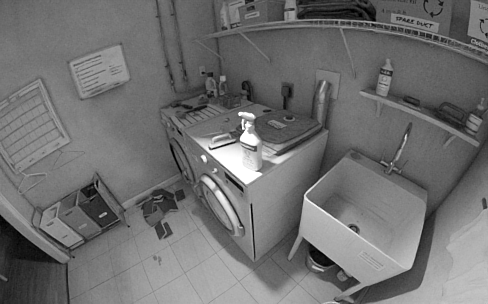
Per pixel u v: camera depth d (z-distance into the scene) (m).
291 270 1.222
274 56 1.182
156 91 1.488
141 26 1.081
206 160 0.957
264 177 0.749
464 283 0.150
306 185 1.157
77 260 1.199
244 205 0.823
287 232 1.433
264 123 0.981
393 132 0.760
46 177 0.981
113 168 1.518
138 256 1.338
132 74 1.258
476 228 0.200
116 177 1.578
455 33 0.285
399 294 0.495
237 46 1.424
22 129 0.729
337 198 1.101
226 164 0.793
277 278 1.182
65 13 0.607
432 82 0.481
